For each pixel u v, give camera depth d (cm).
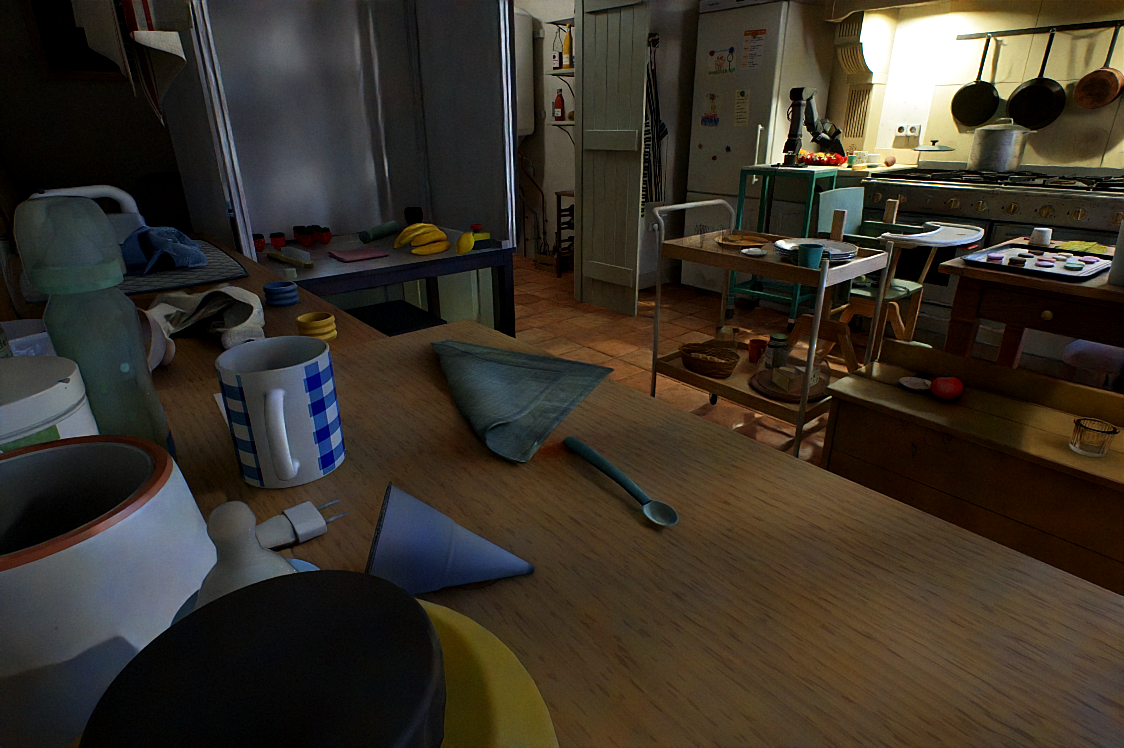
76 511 28.4
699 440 53.7
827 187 353.5
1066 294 167.6
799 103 329.4
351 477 48.4
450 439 54.1
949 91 349.0
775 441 236.3
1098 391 151.5
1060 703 29.4
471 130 221.1
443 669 12.2
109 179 233.0
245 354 49.1
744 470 49.1
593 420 57.4
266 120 212.8
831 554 39.6
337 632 12.0
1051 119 315.6
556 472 49.0
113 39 77.7
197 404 61.1
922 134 366.4
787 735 28.0
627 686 30.4
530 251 553.3
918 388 168.4
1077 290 161.8
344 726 10.2
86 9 83.3
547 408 59.5
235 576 19.0
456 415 58.5
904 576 37.6
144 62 85.7
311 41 213.1
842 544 40.5
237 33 199.7
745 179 350.6
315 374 45.9
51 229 141.1
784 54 355.1
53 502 27.8
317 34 213.3
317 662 11.3
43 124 216.7
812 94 332.1
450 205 245.8
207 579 19.3
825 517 43.2
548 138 497.1
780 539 41.0
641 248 439.2
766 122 366.5
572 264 482.9
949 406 159.6
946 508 157.4
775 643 32.9
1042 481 139.5
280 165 219.6
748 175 384.2
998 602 35.6
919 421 154.2
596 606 35.4
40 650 20.8
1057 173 316.8
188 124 165.5
